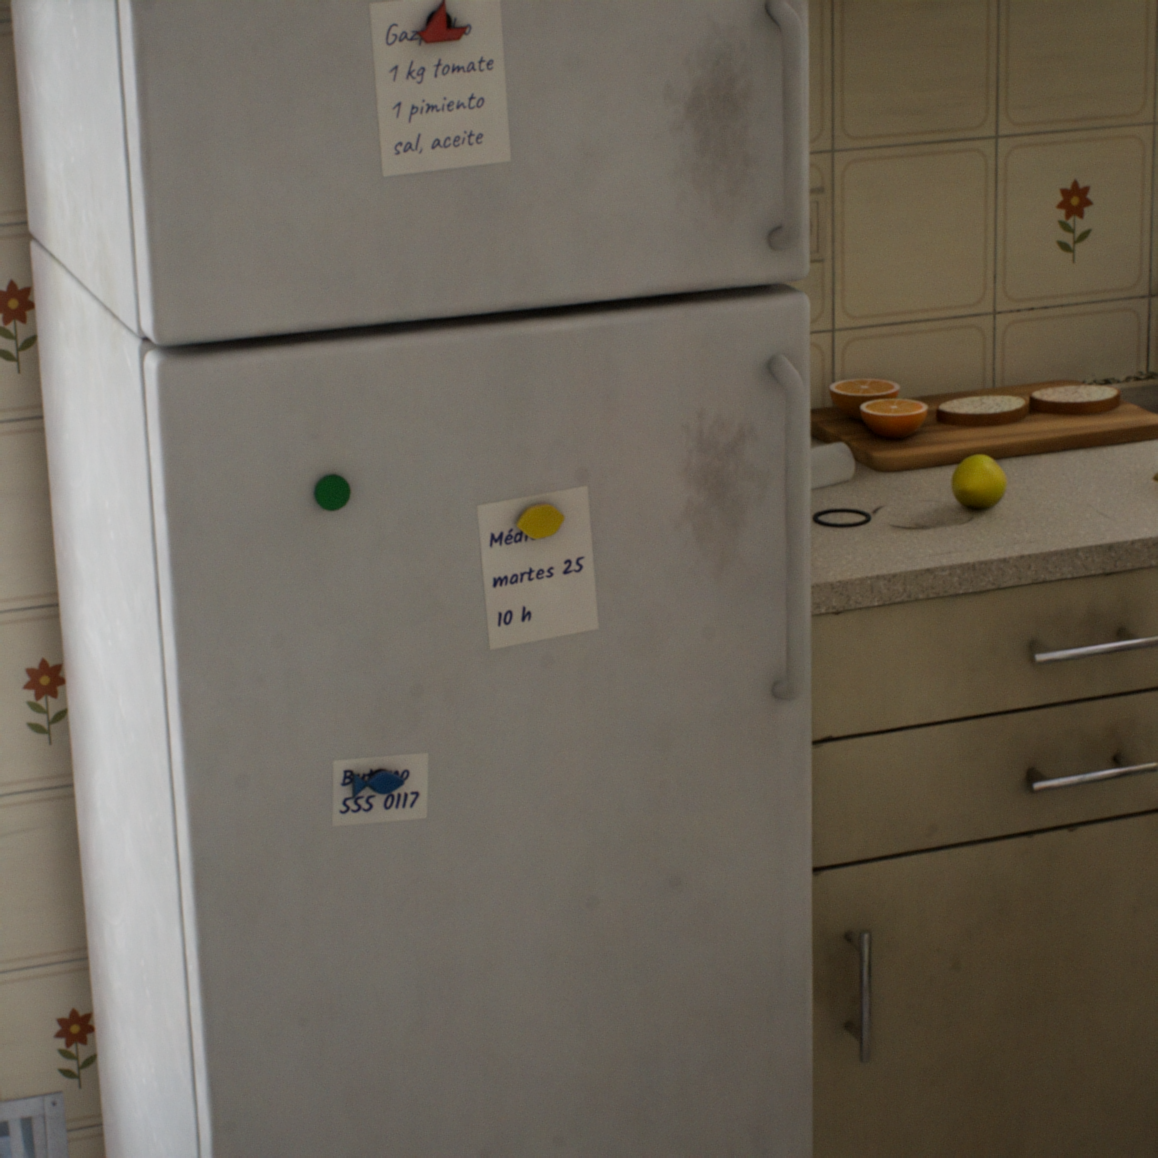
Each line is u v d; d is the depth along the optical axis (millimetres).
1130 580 2910
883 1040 2958
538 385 2536
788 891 2759
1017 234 3381
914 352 3377
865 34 3250
